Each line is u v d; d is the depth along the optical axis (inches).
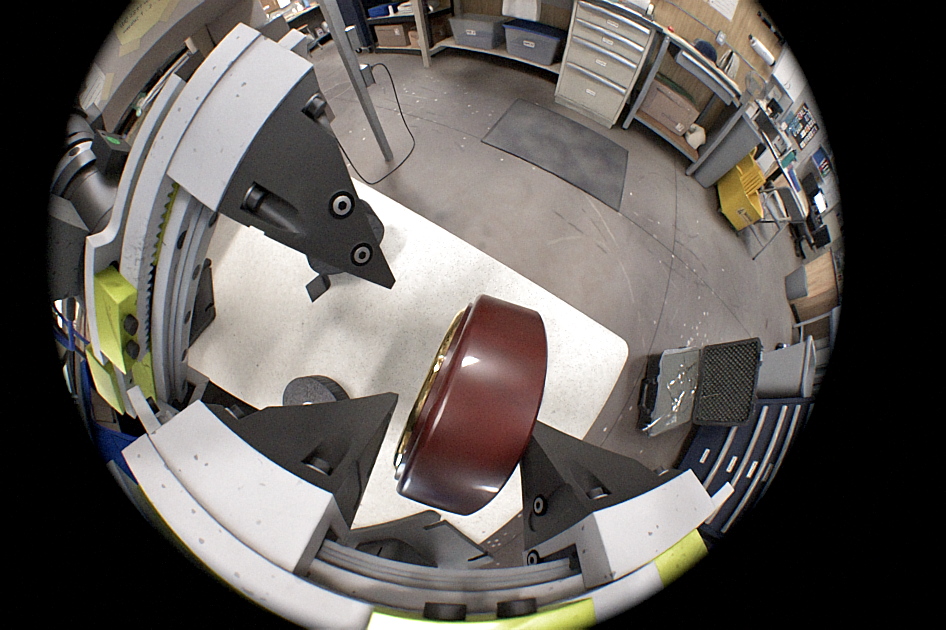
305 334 8.87
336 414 2.17
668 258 35.30
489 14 55.74
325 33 109.97
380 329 8.71
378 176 49.49
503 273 9.04
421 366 8.06
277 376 8.17
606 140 47.77
